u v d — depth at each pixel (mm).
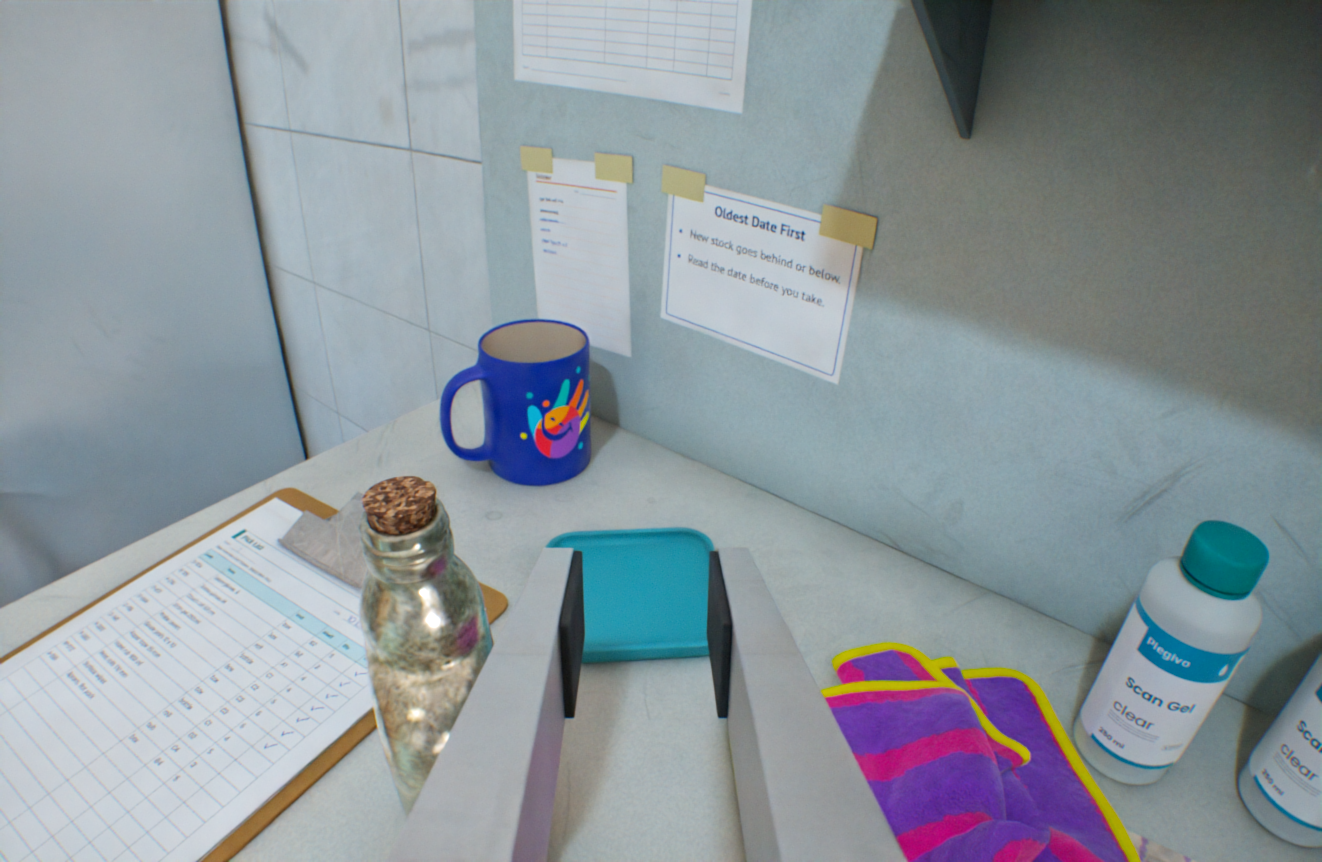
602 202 568
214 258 942
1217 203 326
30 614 438
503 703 119
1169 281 354
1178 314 357
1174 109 322
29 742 354
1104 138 347
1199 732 391
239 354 1019
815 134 443
